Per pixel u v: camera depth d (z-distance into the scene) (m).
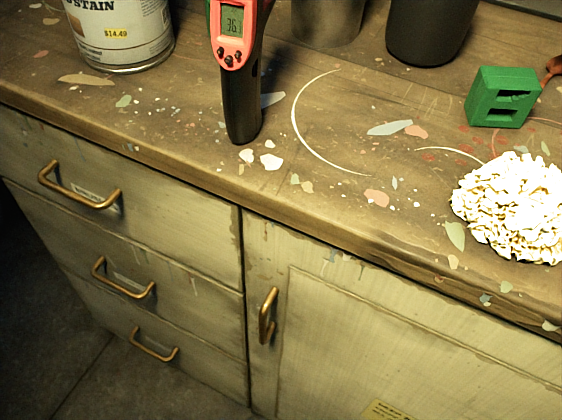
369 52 0.558
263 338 0.610
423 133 0.478
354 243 0.419
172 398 1.191
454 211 0.416
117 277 0.834
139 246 0.684
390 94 0.514
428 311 0.454
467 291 0.392
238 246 0.541
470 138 0.476
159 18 0.503
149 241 0.651
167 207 0.553
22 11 0.596
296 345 0.663
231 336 0.775
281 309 0.608
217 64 0.540
